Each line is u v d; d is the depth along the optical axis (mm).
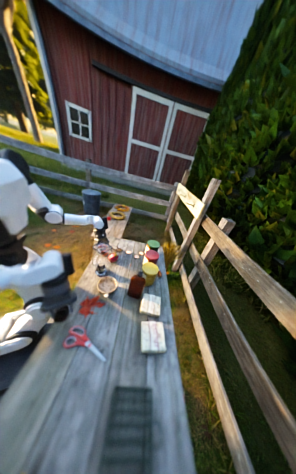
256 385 807
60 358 559
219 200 2352
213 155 3186
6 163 537
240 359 898
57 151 9799
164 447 475
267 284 807
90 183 3381
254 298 2018
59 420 468
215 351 1299
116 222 2260
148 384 553
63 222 852
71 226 2613
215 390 1062
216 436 1004
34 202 724
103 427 471
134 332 681
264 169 1804
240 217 2013
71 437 454
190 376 1168
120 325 692
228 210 2143
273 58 2545
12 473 421
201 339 1285
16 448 439
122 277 953
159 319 763
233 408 1059
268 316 1756
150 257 1019
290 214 1412
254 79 2732
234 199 1971
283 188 1582
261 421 1121
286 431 702
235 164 2053
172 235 2963
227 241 1196
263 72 2612
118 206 2921
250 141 2099
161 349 622
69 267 542
